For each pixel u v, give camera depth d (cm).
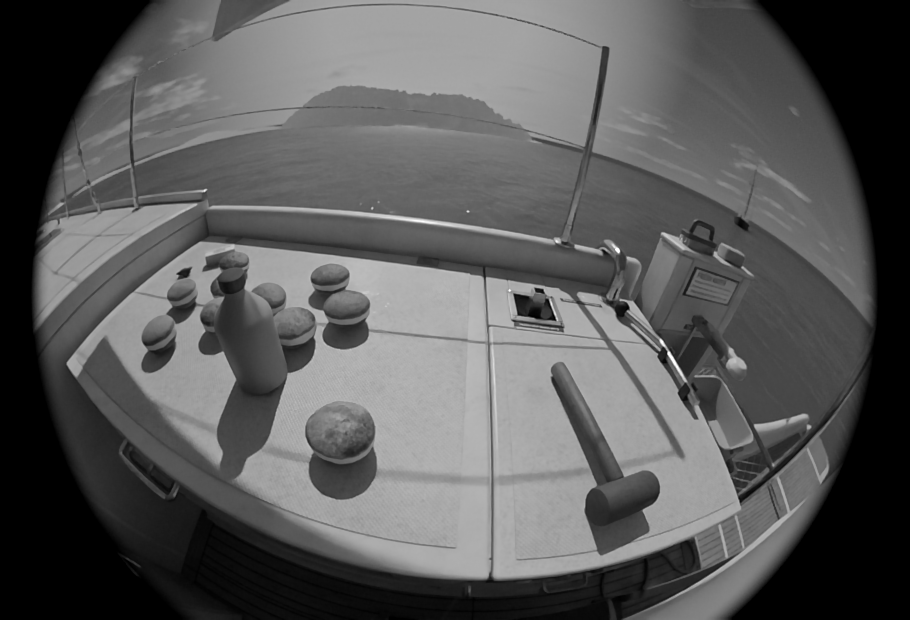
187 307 49.4
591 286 85.6
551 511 29.9
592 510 28.1
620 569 75.9
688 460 34.9
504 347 57.0
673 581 37.0
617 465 31.9
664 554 75.6
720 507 25.2
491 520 30.6
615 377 52.5
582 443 39.4
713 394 99.1
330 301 52.9
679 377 50.2
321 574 69.1
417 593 70.6
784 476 135.5
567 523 28.3
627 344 62.6
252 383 36.2
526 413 43.9
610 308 75.8
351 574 71.6
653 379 52.6
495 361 53.6
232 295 31.6
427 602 67.6
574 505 30.5
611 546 24.6
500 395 46.8
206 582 42.2
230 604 39.4
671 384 51.5
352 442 30.7
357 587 68.3
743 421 75.2
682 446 37.6
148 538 31.9
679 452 36.6
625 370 54.5
